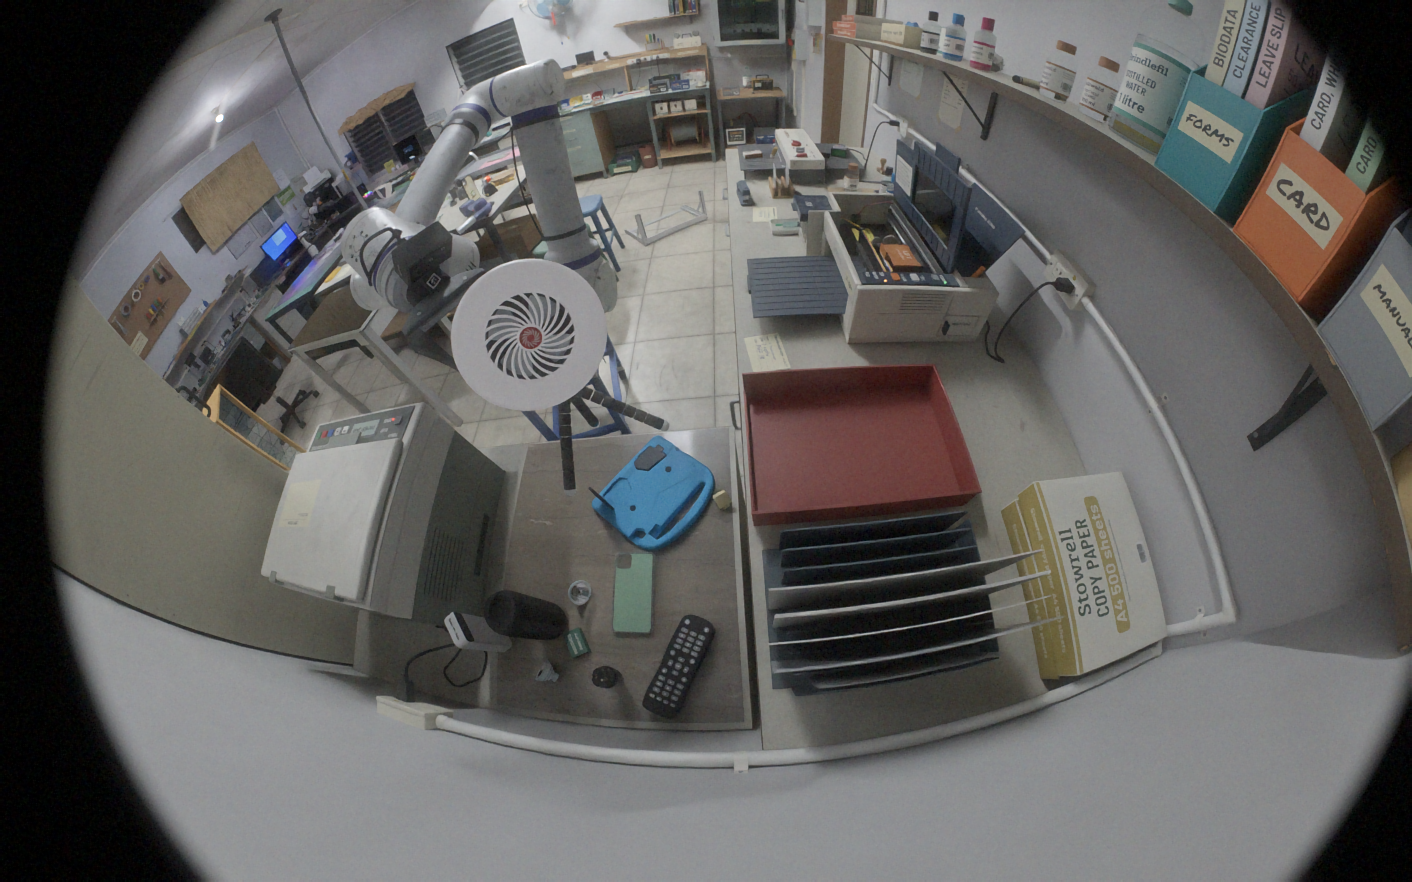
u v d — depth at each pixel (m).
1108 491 0.483
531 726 0.517
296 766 0.112
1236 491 0.279
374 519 0.446
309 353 1.145
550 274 0.354
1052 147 0.500
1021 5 0.343
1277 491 0.209
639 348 1.872
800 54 2.012
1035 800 0.163
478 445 1.639
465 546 0.667
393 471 0.499
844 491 0.621
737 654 0.646
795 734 0.447
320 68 1.155
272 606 0.435
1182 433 0.380
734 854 0.174
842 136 2.263
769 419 0.694
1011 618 0.500
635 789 0.296
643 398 1.714
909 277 0.663
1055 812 0.137
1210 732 0.114
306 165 2.072
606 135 2.976
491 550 0.755
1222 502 0.304
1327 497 0.128
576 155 2.844
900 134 1.131
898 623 0.512
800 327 0.811
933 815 0.192
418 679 0.599
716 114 3.115
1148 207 0.346
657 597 0.702
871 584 0.378
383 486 0.473
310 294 1.454
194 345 1.250
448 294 0.379
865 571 0.521
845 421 0.686
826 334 0.798
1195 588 0.337
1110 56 0.252
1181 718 0.162
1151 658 0.365
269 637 0.400
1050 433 0.657
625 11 1.991
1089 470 0.605
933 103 0.851
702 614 0.684
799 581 0.548
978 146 0.735
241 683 0.180
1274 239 0.097
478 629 0.580
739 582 0.713
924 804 0.214
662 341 1.886
